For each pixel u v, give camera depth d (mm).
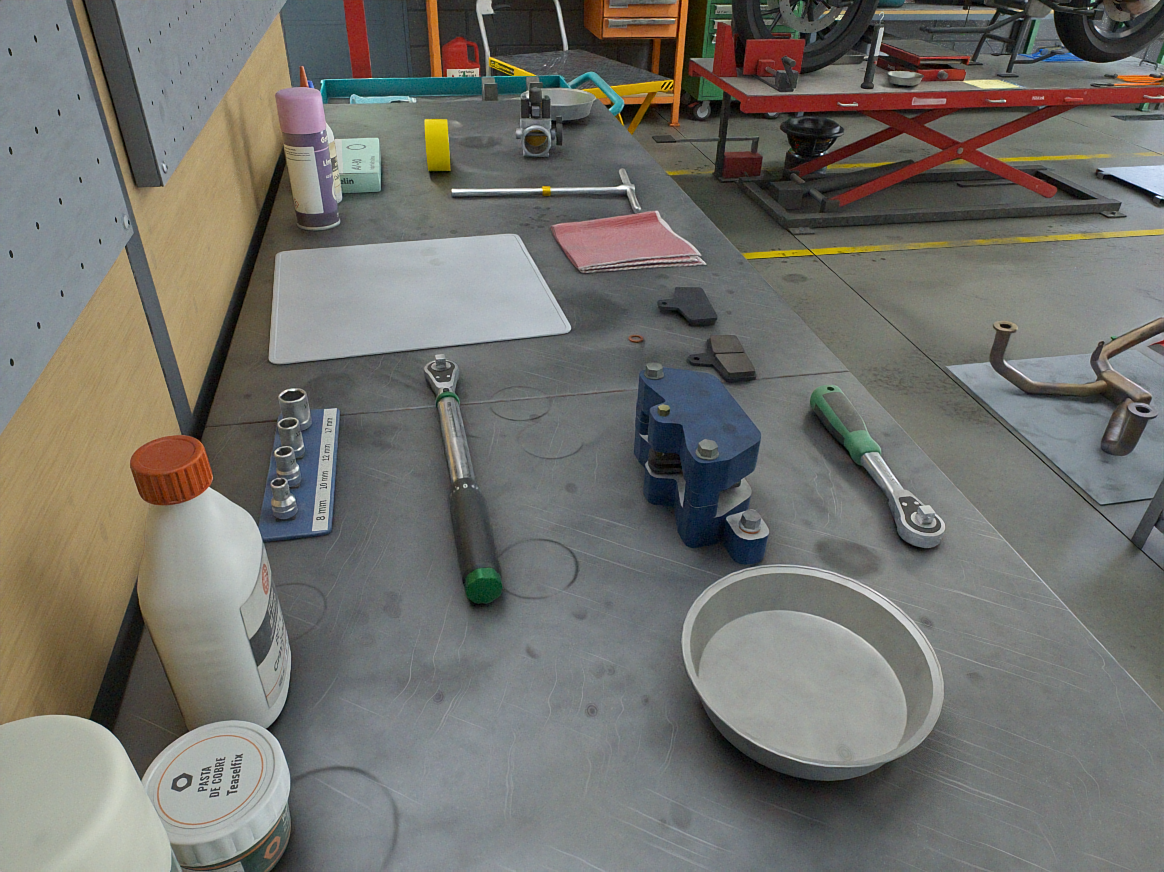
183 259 765
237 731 413
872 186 3750
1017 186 4304
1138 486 2183
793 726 474
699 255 1070
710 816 442
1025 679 523
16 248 402
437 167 1325
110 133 604
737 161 4214
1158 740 488
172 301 719
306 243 1086
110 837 230
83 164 495
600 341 881
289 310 919
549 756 469
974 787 460
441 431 716
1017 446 2330
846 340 2835
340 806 441
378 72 5157
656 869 418
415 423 744
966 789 458
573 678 515
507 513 644
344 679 510
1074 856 428
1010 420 2434
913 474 699
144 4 646
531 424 747
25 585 423
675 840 430
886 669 510
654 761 468
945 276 3310
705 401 639
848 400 749
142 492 399
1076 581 1887
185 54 757
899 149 4831
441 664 521
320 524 622
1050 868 423
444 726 484
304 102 1035
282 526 619
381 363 831
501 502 655
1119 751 481
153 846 254
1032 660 535
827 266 3371
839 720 478
